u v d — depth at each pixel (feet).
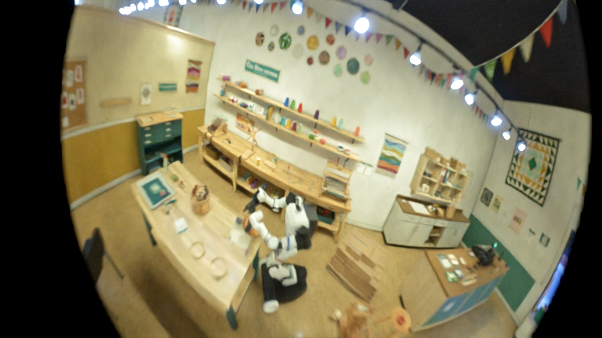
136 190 2.007
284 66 9.187
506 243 4.133
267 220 7.768
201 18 9.226
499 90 7.288
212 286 1.958
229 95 9.751
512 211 4.599
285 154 9.861
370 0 8.233
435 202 9.421
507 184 5.863
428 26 7.967
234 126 9.994
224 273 2.421
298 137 9.643
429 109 8.699
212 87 9.823
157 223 2.026
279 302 3.866
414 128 8.946
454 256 4.405
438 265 4.028
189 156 8.383
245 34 9.127
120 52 2.103
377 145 9.286
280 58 9.147
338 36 8.708
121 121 2.699
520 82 4.397
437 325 3.154
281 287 4.289
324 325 3.649
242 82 8.934
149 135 4.289
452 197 8.615
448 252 4.700
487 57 5.916
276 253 4.261
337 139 9.449
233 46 9.297
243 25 9.058
